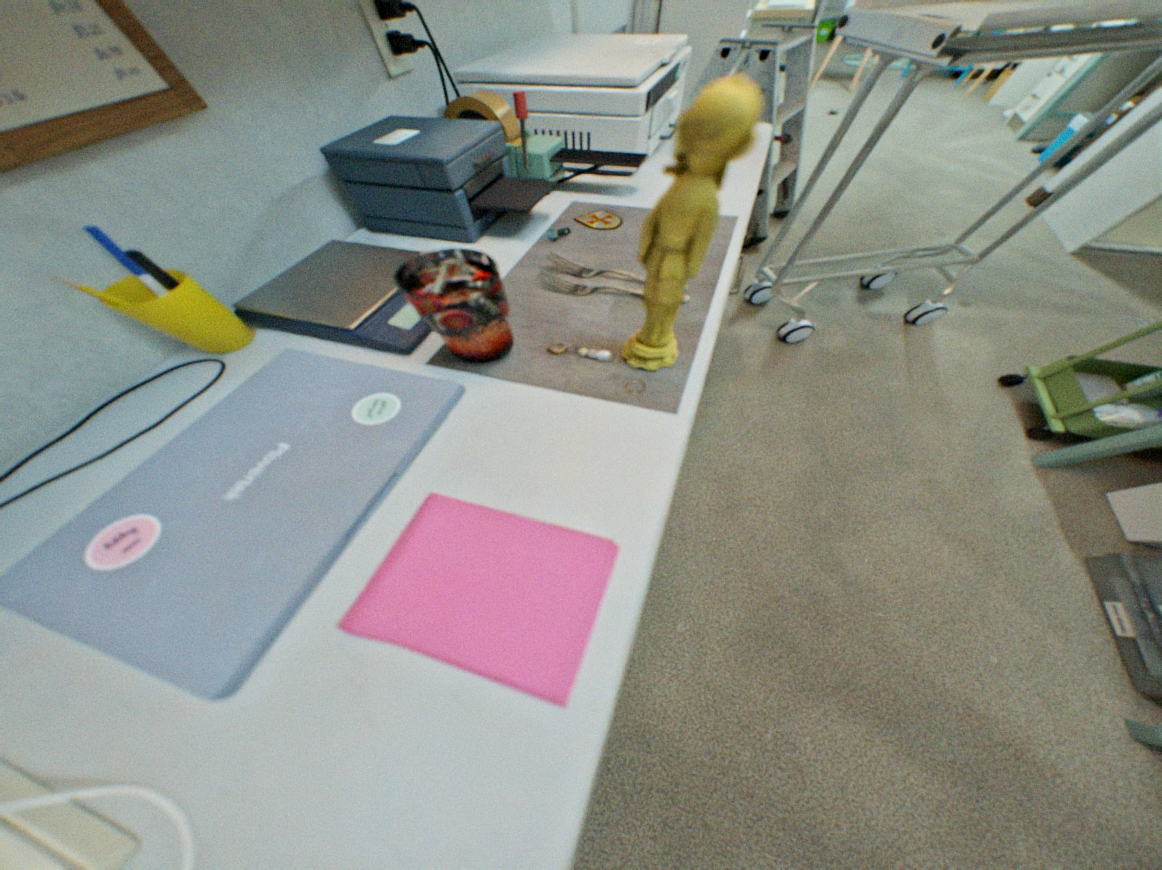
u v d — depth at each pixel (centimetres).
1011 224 179.3
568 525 28.1
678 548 91.9
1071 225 166.1
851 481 101.2
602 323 41.9
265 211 45.8
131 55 31.4
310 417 33.0
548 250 51.8
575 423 33.8
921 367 125.4
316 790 19.8
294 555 25.6
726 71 126.3
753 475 103.2
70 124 29.6
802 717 71.8
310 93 45.9
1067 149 96.6
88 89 30.0
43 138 28.7
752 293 142.6
